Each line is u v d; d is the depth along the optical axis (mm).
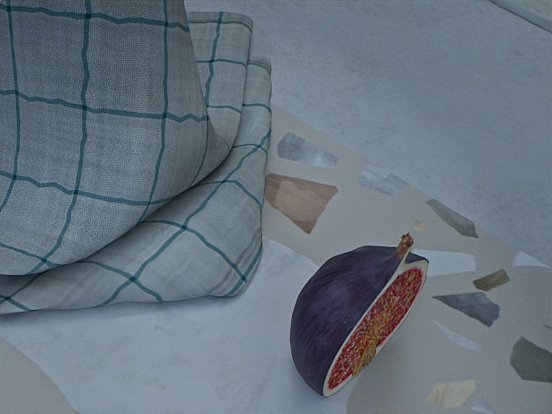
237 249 417
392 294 369
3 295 397
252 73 490
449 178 472
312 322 364
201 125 413
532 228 458
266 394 389
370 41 527
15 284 402
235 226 419
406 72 515
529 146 491
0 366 384
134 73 383
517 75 523
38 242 401
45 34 382
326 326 359
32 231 405
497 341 416
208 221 415
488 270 439
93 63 381
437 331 416
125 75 382
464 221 455
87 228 398
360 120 490
